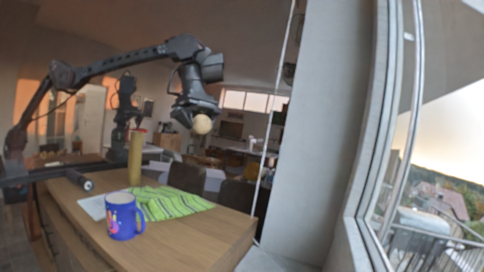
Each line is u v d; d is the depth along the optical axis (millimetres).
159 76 5030
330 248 602
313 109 573
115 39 2854
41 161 639
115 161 859
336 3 481
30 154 2097
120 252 340
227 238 519
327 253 619
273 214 664
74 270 509
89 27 2085
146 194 636
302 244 644
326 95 553
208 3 1895
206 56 413
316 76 553
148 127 5275
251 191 1282
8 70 866
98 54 2972
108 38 2744
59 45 1974
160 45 395
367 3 443
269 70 4472
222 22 2408
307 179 610
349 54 506
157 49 397
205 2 1871
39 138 2163
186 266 369
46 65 1894
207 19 2332
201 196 1450
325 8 498
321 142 580
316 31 526
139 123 724
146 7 1873
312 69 554
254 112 6574
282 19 2123
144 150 2771
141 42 3176
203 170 1426
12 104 1140
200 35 2917
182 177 1517
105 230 389
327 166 584
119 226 366
